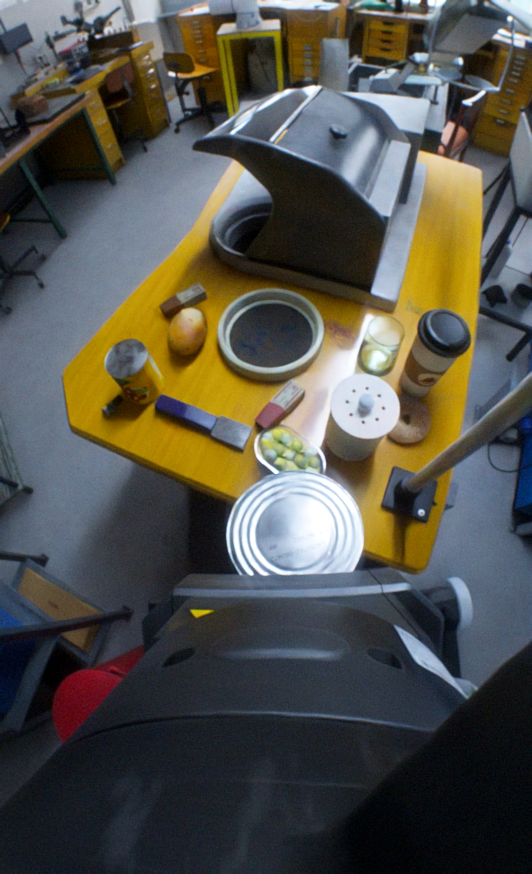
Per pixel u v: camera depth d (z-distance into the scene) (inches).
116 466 63.17
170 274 30.79
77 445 65.70
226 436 23.87
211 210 33.76
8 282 87.88
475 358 62.52
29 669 33.71
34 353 75.90
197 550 56.24
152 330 28.61
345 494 8.07
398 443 22.84
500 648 43.97
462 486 54.44
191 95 124.65
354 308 27.13
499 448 55.73
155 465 24.45
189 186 92.59
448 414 23.10
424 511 20.59
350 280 26.11
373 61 91.97
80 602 49.14
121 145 101.55
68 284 82.96
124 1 86.24
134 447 24.99
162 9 102.70
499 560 49.13
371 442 19.29
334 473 22.68
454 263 27.96
